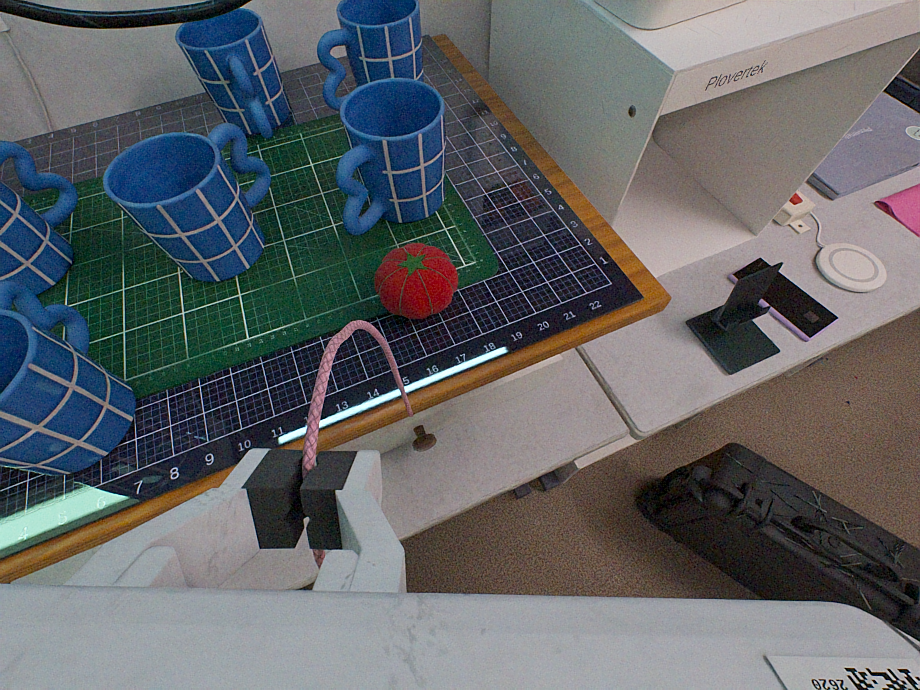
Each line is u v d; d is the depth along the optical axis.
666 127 0.790
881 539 0.799
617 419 0.562
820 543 0.798
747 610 0.055
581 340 0.355
